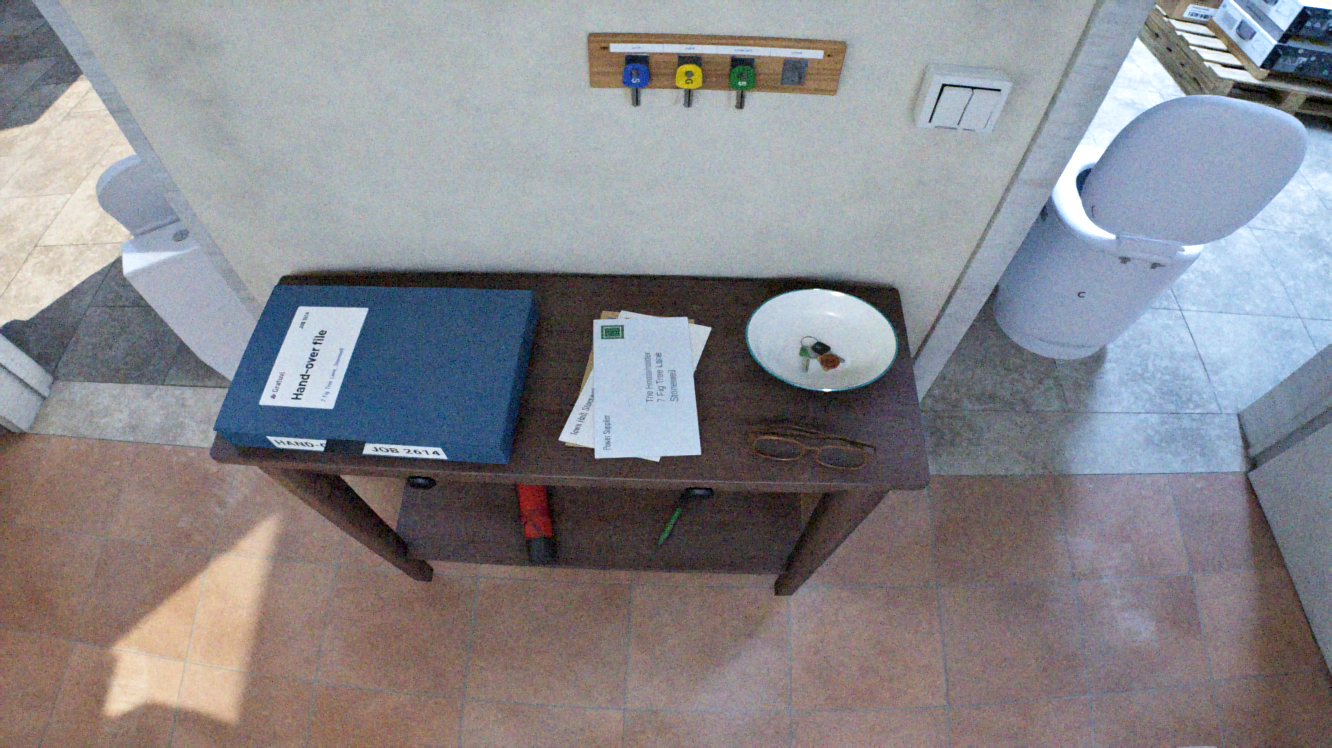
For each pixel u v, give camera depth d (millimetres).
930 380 1287
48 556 1512
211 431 1741
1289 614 1489
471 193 907
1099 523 1644
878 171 858
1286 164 1190
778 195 902
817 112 780
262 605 1490
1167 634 1477
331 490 1046
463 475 855
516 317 915
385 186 893
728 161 853
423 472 852
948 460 1742
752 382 929
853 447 835
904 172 857
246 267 1043
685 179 882
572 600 1533
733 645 1483
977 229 942
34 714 1290
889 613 1525
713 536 1422
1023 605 1531
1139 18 618
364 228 967
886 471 860
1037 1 627
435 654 1451
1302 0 2225
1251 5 2471
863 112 776
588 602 1532
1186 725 1350
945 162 838
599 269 1045
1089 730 1357
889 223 941
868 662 1462
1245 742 1318
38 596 1450
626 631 1497
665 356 945
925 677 1441
